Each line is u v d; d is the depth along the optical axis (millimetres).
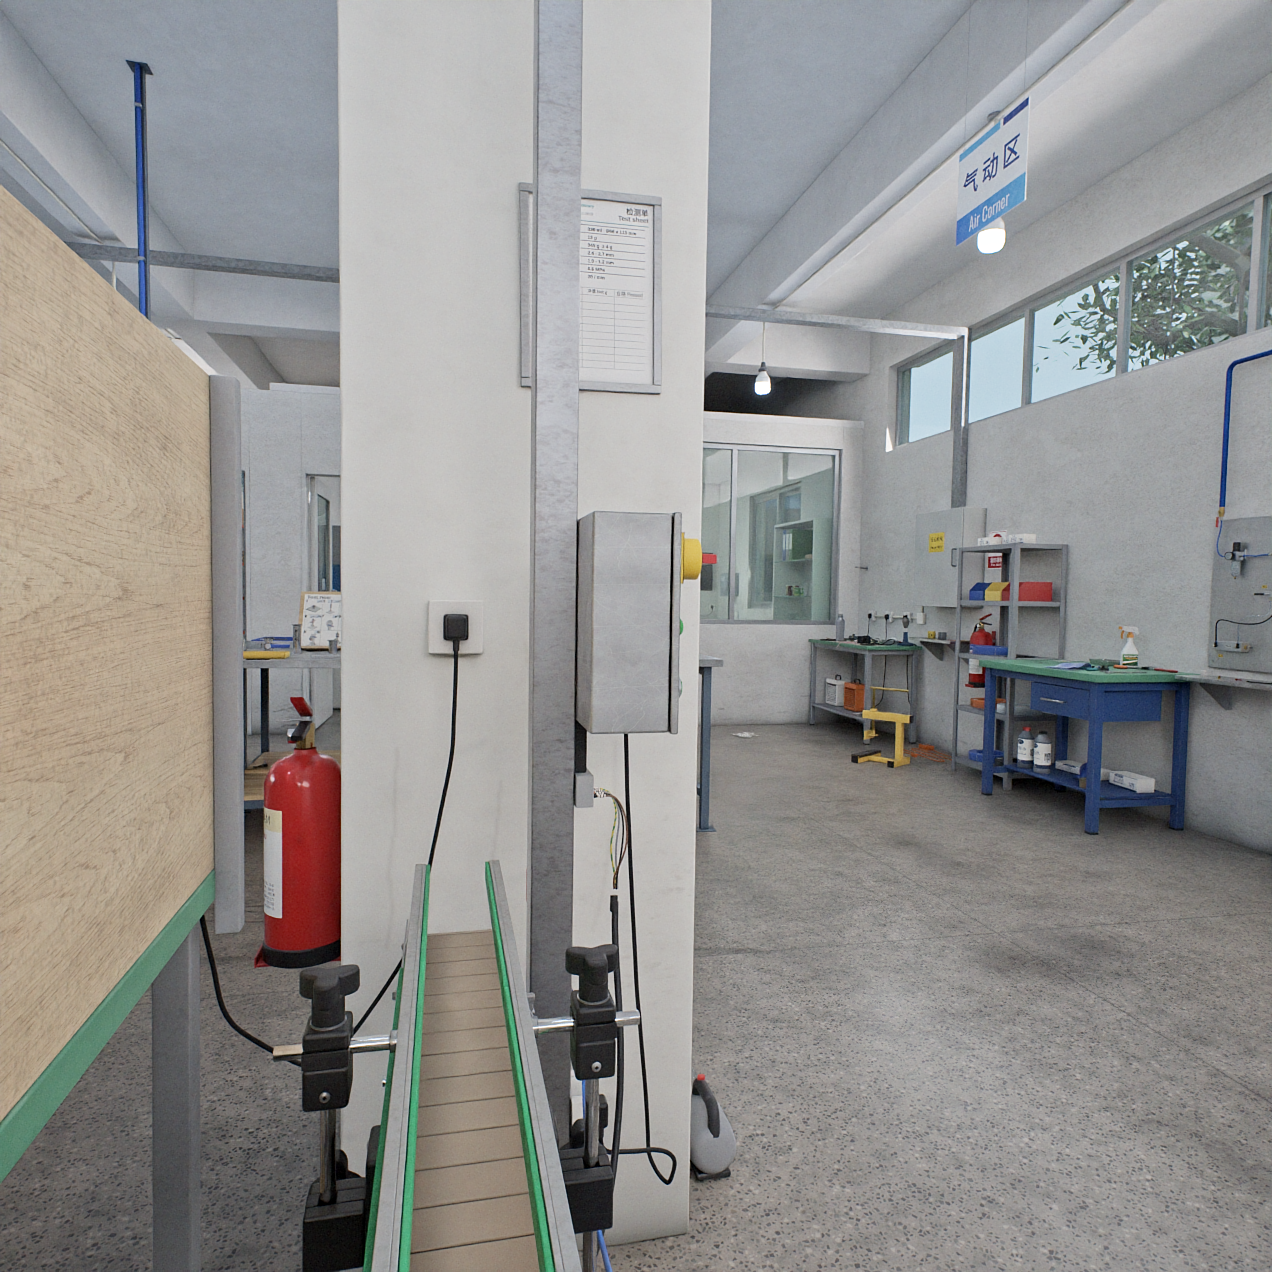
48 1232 1553
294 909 1588
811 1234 1567
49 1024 643
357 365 1358
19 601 593
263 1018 2320
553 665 1180
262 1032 2247
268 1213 1602
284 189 5279
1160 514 4581
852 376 7815
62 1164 1733
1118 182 4886
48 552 635
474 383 1399
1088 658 5083
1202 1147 1841
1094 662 4836
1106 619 4947
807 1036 2264
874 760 6063
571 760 1192
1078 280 5295
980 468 6109
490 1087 707
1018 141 2955
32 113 3967
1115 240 4903
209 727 1069
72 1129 1843
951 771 5765
